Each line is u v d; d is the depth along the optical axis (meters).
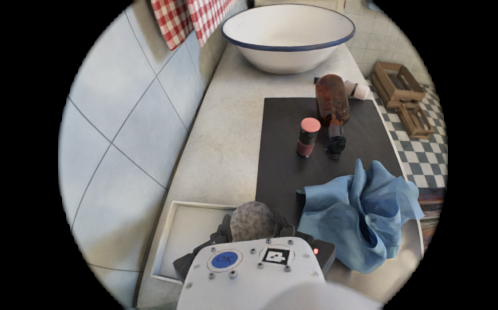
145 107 0.267
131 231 0.241
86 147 0.171
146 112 0.270
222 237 0.182
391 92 1.304
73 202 0.153
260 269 0.110
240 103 0.435
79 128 0.160
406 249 0.221
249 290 0.093
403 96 1.276
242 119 0.403
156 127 0.298
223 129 0.391
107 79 0.191
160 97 0.303
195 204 0.279
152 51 0.269
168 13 0.232
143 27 0.238
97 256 0.177
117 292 0.197
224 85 0.486
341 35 0.458
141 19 0.229
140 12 0.223
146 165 0.276
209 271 0.114
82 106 0.161
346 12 1.215
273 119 0.392
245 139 0.369
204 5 0.239
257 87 0.465
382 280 0.206
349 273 0.219
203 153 0.359
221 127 0.395
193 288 0.100
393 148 0.319
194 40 0.412
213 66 0.554
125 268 0.222
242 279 0.102
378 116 0.368
